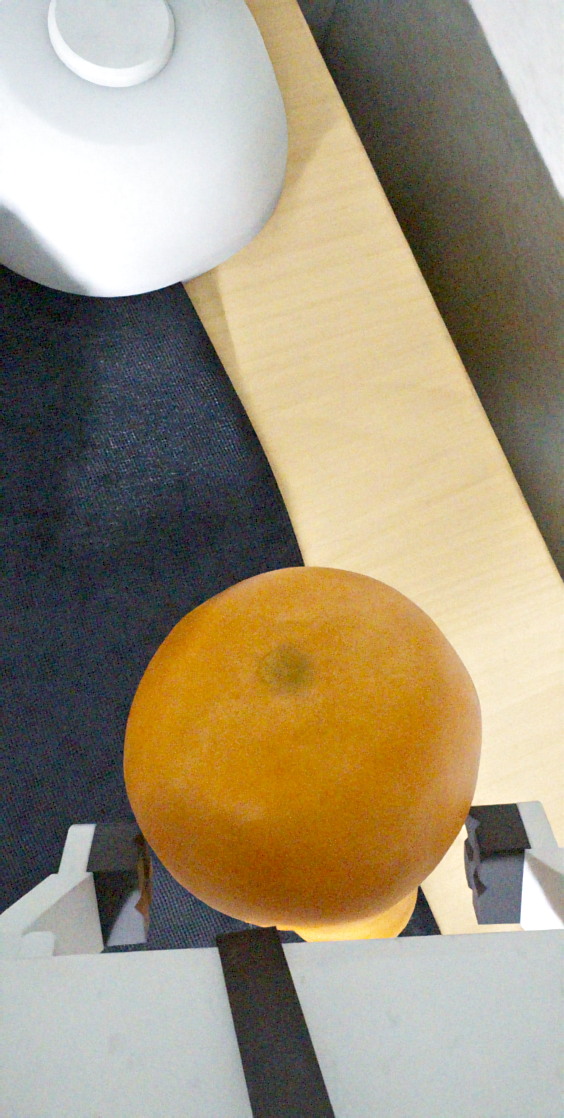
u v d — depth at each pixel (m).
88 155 0.330
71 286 0.366
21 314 0.367
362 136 0.582
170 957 0.177
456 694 0.203
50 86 0.328
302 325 0.391
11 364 0.367
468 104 0.478
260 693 0.195
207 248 0.371
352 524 0.382
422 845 0.197
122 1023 0.165
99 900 0.213
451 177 0.514
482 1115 0.149
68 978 0.173
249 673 0.198
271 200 0.382
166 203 0.343
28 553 0.361
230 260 0.390
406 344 0.396
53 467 0.366
